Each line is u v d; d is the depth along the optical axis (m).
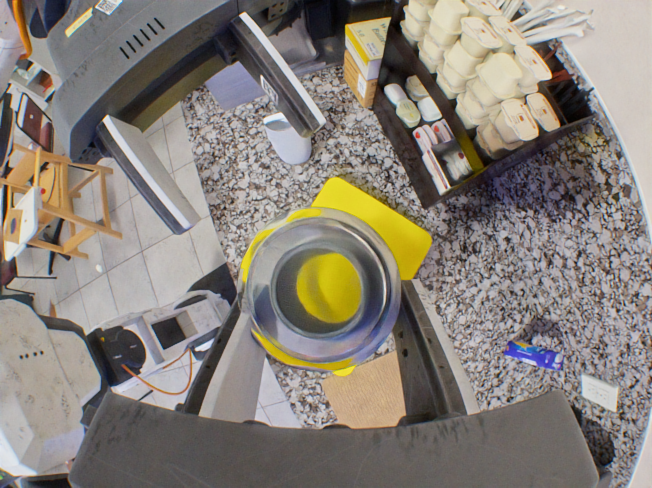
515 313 0.528
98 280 1.540
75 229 1.589
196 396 0.051
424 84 0.331
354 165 0.575
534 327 0.521
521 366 0.514
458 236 0.551
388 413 0.523
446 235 0.552
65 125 0.065
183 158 1.570
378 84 0.483
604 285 0.285
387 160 0.572
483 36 0.203
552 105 0.224
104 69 0.064
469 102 0.280
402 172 0.568
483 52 0.220
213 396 0.051
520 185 0.444
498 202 0.542
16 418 0.131
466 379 0.052
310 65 0.567
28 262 1.613
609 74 0.162
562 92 0.243
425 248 0.511
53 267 1.582
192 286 1.325
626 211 0.212
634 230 0.203
